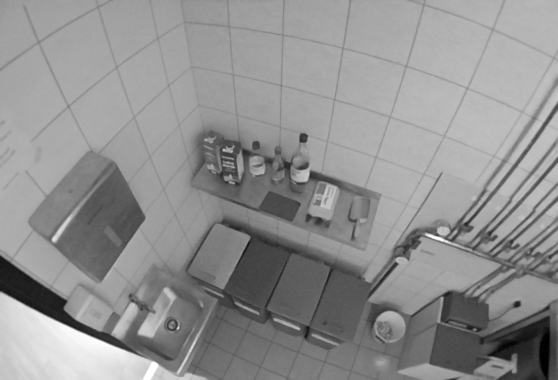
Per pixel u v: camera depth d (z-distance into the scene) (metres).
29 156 0.594
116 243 0.864
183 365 1.115
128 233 0.913
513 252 1.137
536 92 0.653
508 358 1.530
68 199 0.680
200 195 1.617
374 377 1.813
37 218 0.639
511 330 1.582
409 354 1.747
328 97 1.011
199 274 1.659
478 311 1.463
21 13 0.433
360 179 1.248
